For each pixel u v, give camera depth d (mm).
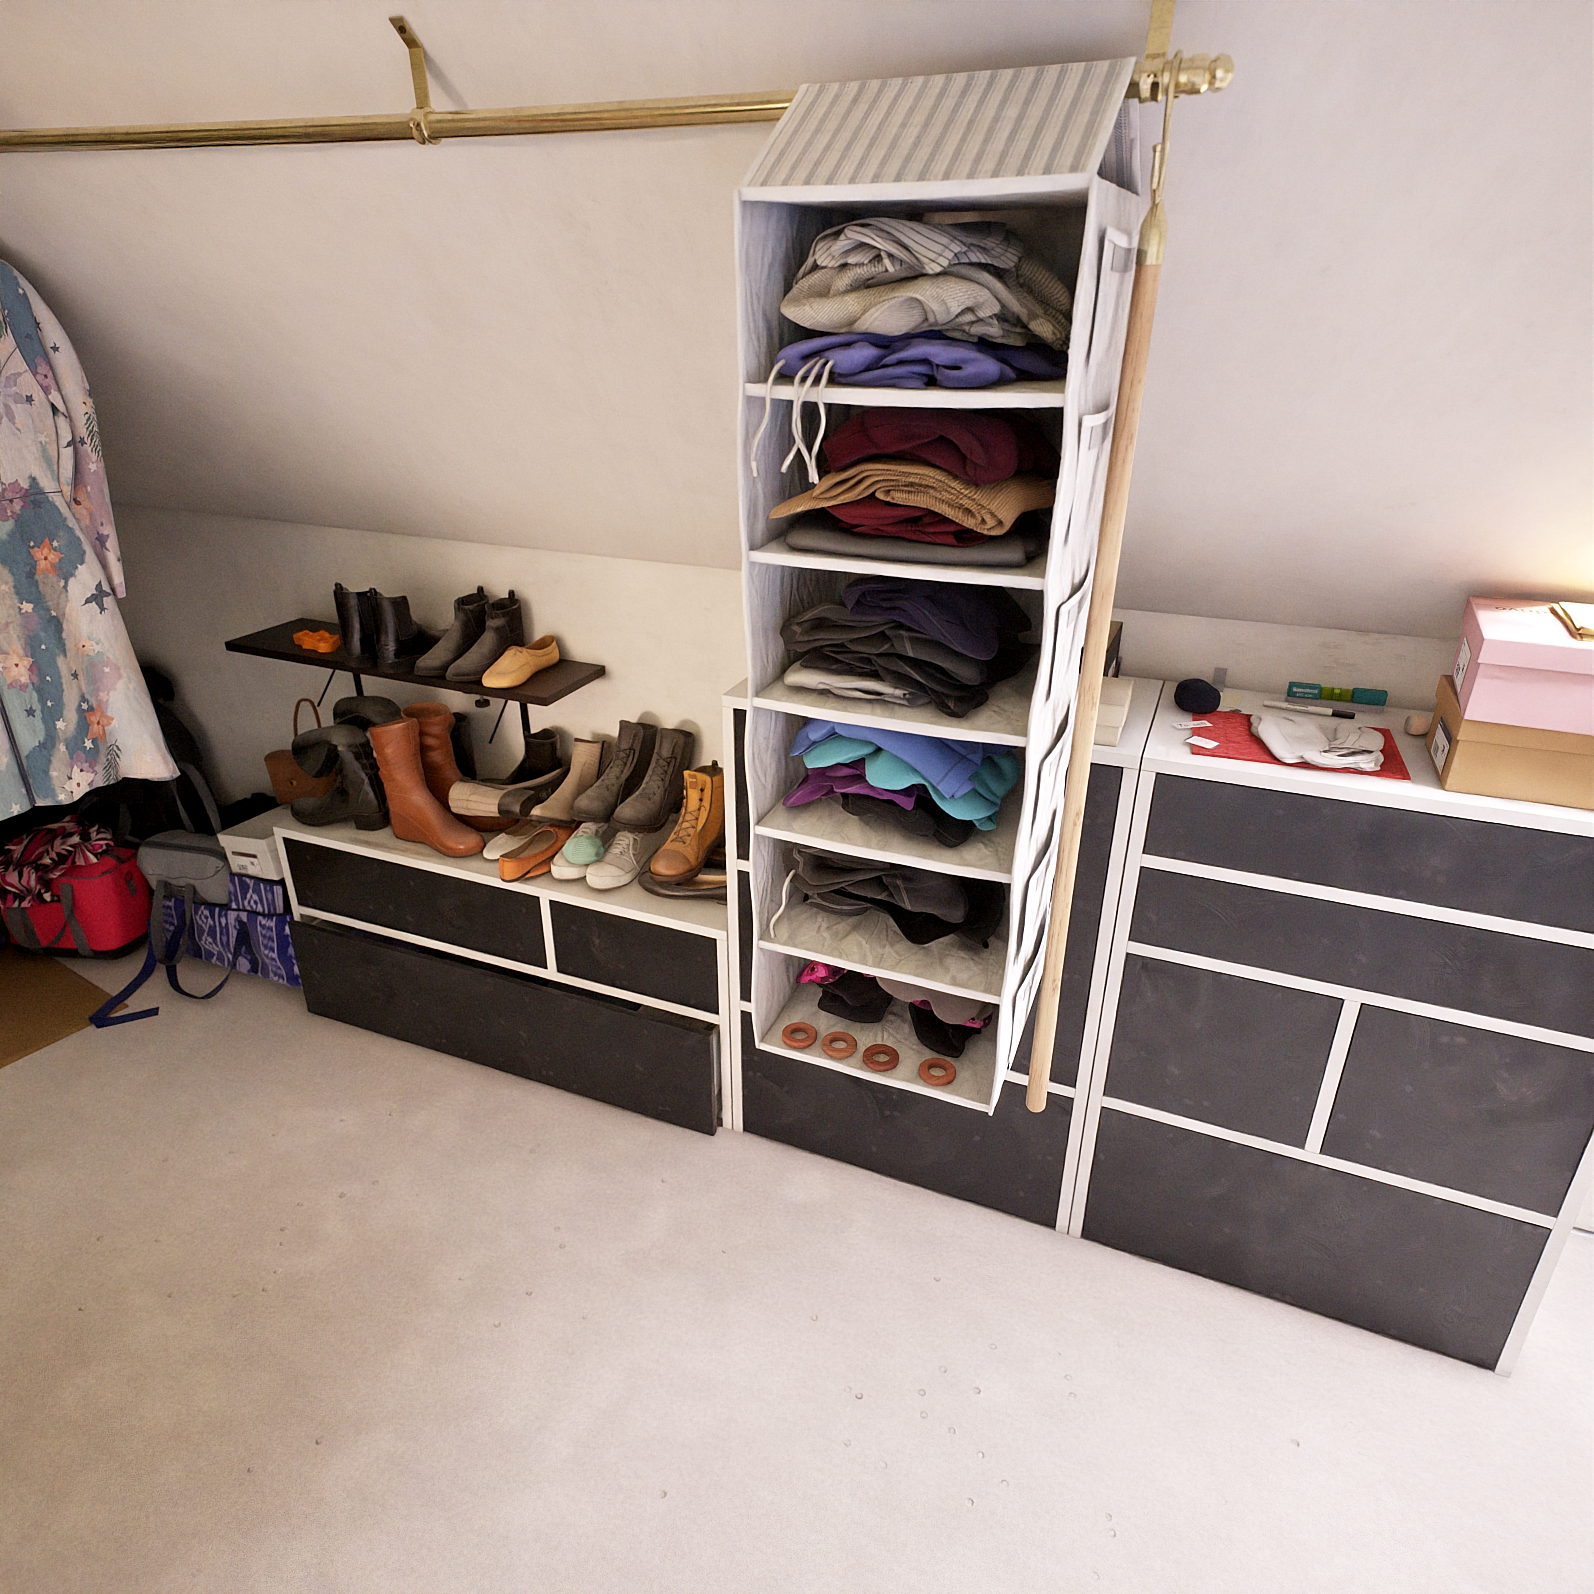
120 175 1473
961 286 909
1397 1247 1788
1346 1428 1721
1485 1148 1660
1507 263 1045
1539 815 1442
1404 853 1528
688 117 1035
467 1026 2455
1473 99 903
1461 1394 1778
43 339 1788
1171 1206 1933
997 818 1201
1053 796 1192
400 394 1854
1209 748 1638
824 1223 2078
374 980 2520
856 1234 2054
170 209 1516
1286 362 1239
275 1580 1521
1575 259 1024
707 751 2424
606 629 2398
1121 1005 1808
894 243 910
